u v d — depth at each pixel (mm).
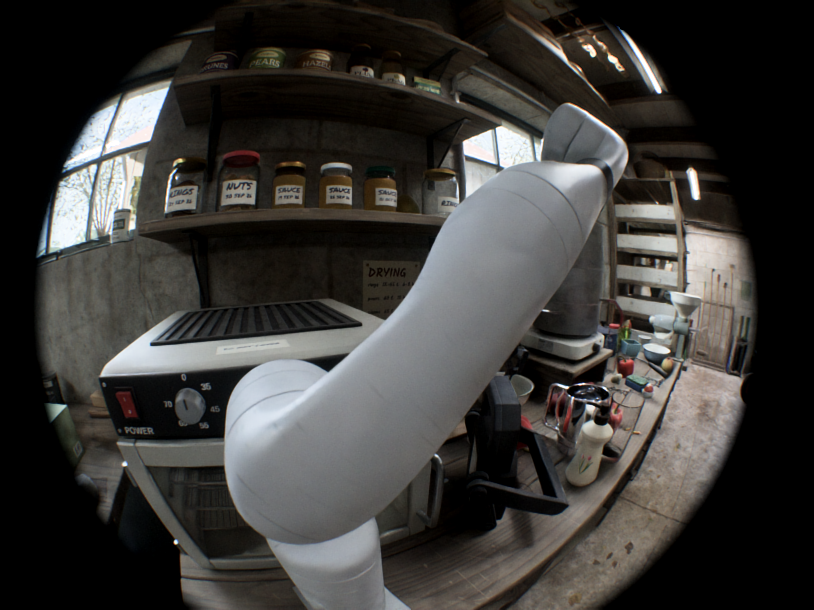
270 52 393
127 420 160
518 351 626
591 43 747
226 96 402
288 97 483
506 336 146
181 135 466
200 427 204
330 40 524
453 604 207
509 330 146
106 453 272
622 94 1054
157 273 515
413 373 123
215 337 280
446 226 168
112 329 457
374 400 116
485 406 453
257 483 97
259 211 431
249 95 430
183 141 475
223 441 211
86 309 399
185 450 190
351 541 158
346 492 110
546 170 170
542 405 766
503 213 154
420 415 124
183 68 382
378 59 660
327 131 653
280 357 244
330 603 144
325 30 468
